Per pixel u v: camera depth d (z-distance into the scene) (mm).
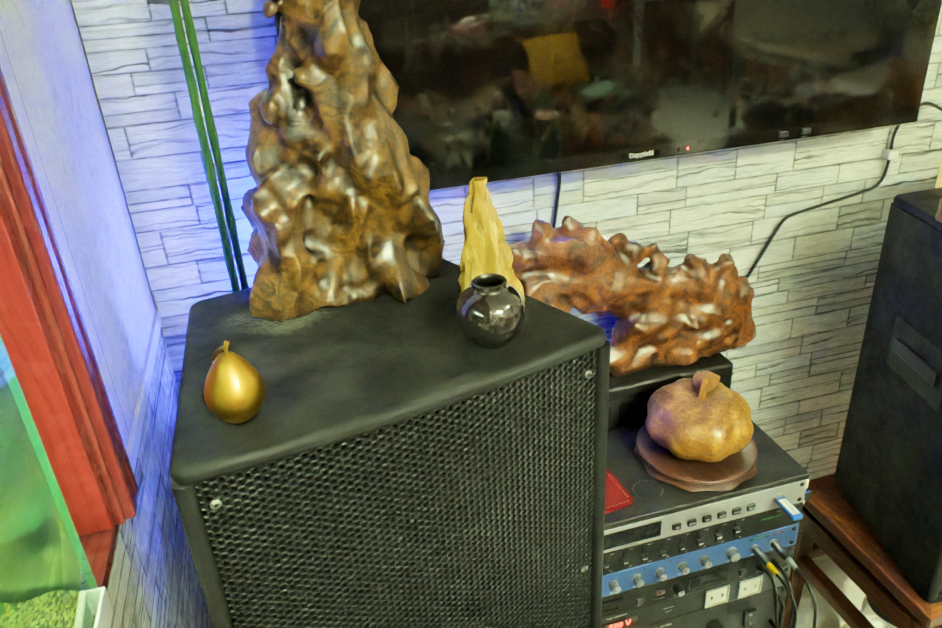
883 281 1241
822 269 1406
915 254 1151
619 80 1044
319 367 673
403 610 710
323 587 711
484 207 720
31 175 593
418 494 660
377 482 634
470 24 957
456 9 945
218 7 951
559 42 998
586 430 744
